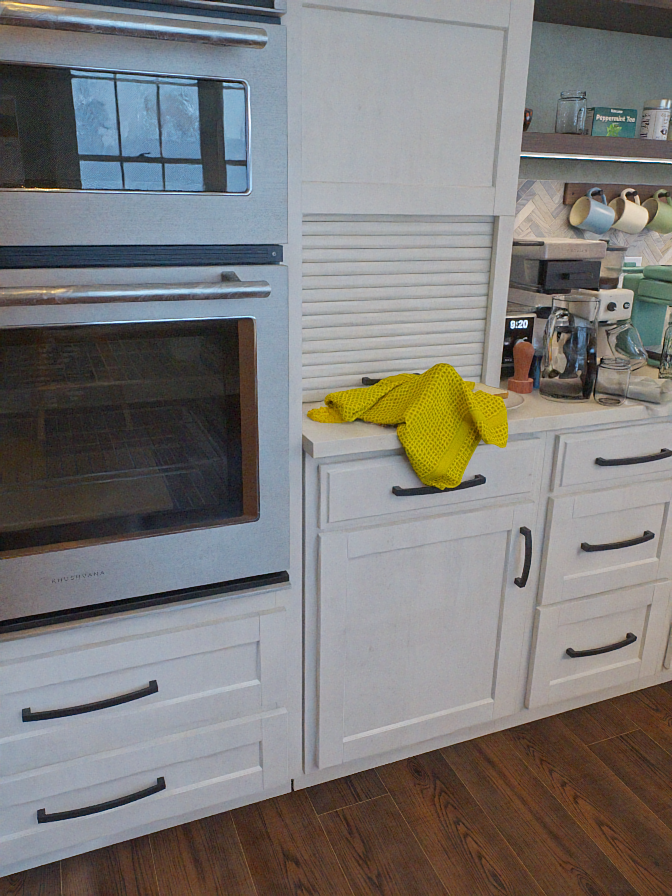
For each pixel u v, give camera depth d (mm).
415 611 1580
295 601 1468
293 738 1576
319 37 1343
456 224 1582
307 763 1613
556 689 1822
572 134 1789
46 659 1282
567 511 1648
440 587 1586
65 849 1532
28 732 1321
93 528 1228
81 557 1219
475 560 1600
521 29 1477
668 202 2191
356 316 1559
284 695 1506
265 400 1257
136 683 1375
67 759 1382
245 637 1426
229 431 1267
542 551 1686
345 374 1593
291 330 1287
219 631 1399
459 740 1886
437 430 1416
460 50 1451
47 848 1403
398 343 1617
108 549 1232
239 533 1317
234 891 1473
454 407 1437
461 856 1561
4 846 1366
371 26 1372
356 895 1469
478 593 1634
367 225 1505
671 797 1727
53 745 1340
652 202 2184
